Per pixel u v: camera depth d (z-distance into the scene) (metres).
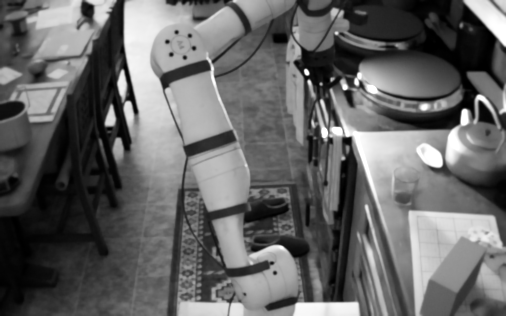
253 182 3.114
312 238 2.751
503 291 1.257
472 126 1.658
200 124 0.963
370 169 1.666
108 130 3.381
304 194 3.022
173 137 3.484
